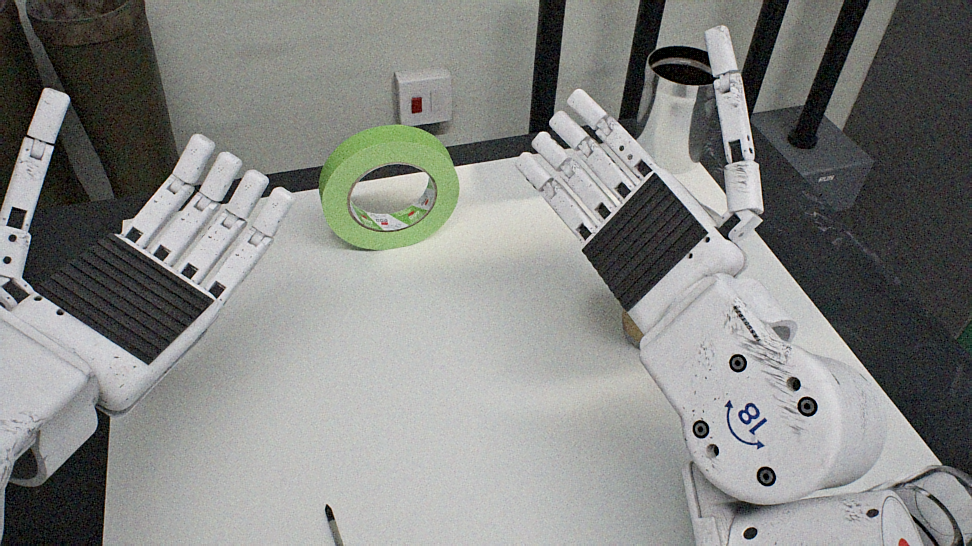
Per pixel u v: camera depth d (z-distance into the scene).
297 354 0.619
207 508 0.520
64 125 1.081
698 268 0.451
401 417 0.579
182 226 0.459
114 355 0.392
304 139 1.219
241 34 1.068
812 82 1.476
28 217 0.418
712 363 0.389
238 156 1.204
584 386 0.605
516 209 0.758
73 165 1.128
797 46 1.399
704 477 0.403
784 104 1.495
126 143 0.926
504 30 1.191
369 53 1.148
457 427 0.574
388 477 0.542
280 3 1.054
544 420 0.581
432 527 0.516
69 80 0.861
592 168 0.520
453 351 0.626
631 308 0.477
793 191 0.795
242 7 1.042
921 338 0.653
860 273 0.709
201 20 1.037
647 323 0.468
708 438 0.383
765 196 0.787
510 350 0.629
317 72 1.144
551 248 0.719
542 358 0.624
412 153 0.641
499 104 1.287
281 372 0.605
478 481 0.542
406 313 0.654
